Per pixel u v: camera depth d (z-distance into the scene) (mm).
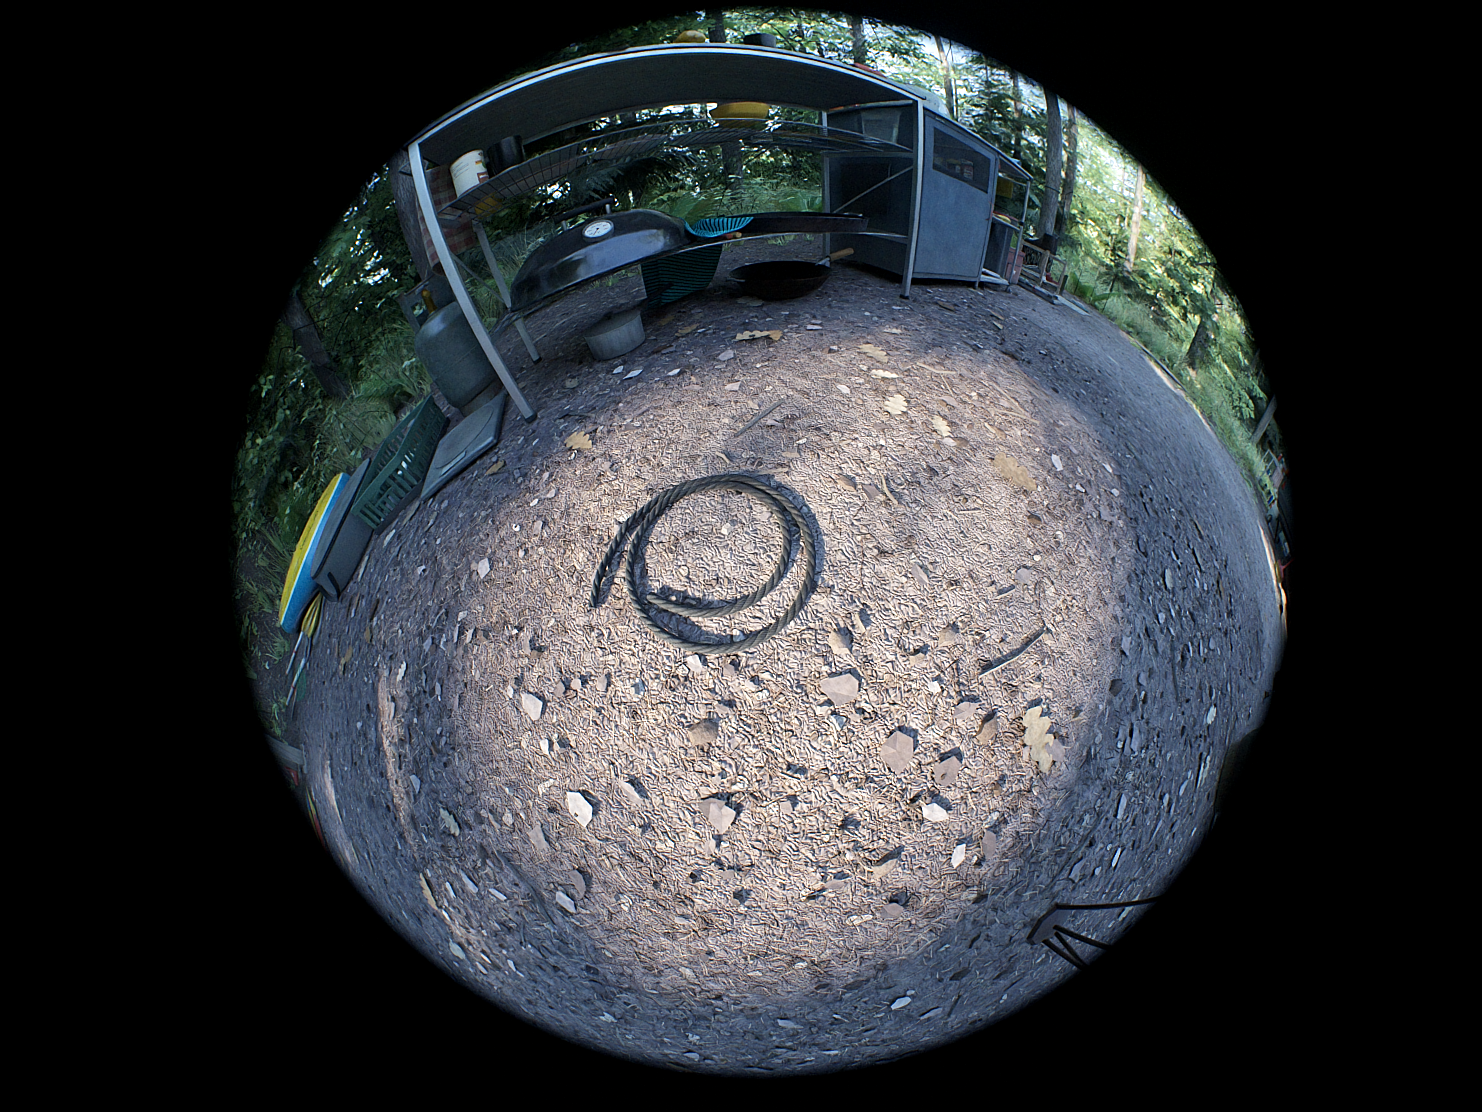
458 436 584
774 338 646
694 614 331
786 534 370
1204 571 231
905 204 620
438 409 656
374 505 439
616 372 639
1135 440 455
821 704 282
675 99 241
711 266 859
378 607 364
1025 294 1193
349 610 363
